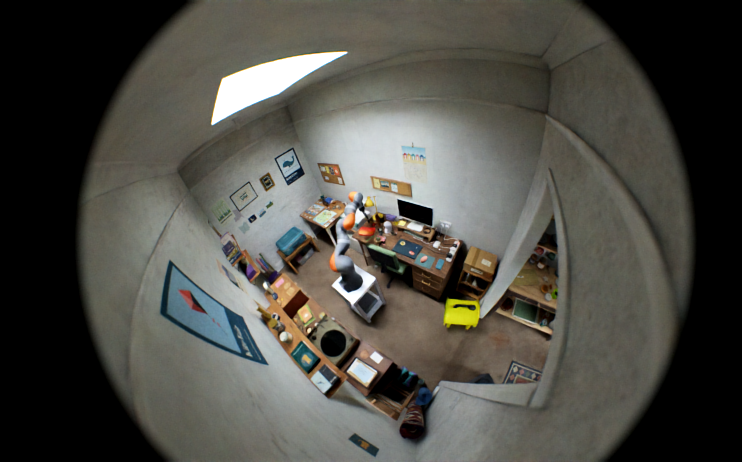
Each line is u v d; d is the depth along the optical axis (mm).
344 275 1804
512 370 1503
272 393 448
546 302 1258
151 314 165
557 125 495
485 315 2116
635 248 84
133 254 166
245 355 531
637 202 79
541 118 775
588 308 185
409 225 2323
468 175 1552
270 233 2925
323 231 3906
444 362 1828
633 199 85
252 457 111
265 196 2610
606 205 184
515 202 1400
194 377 188
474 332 2000
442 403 939
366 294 2413
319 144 2507
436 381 1682
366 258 2917
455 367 1752
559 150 530
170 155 616
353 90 1515
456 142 1392
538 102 706
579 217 320
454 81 987
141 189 286
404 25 388
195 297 481
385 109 1529
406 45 702
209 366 280
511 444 139
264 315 1087
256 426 225
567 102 348
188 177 1370
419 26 397
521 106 811
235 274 1440
